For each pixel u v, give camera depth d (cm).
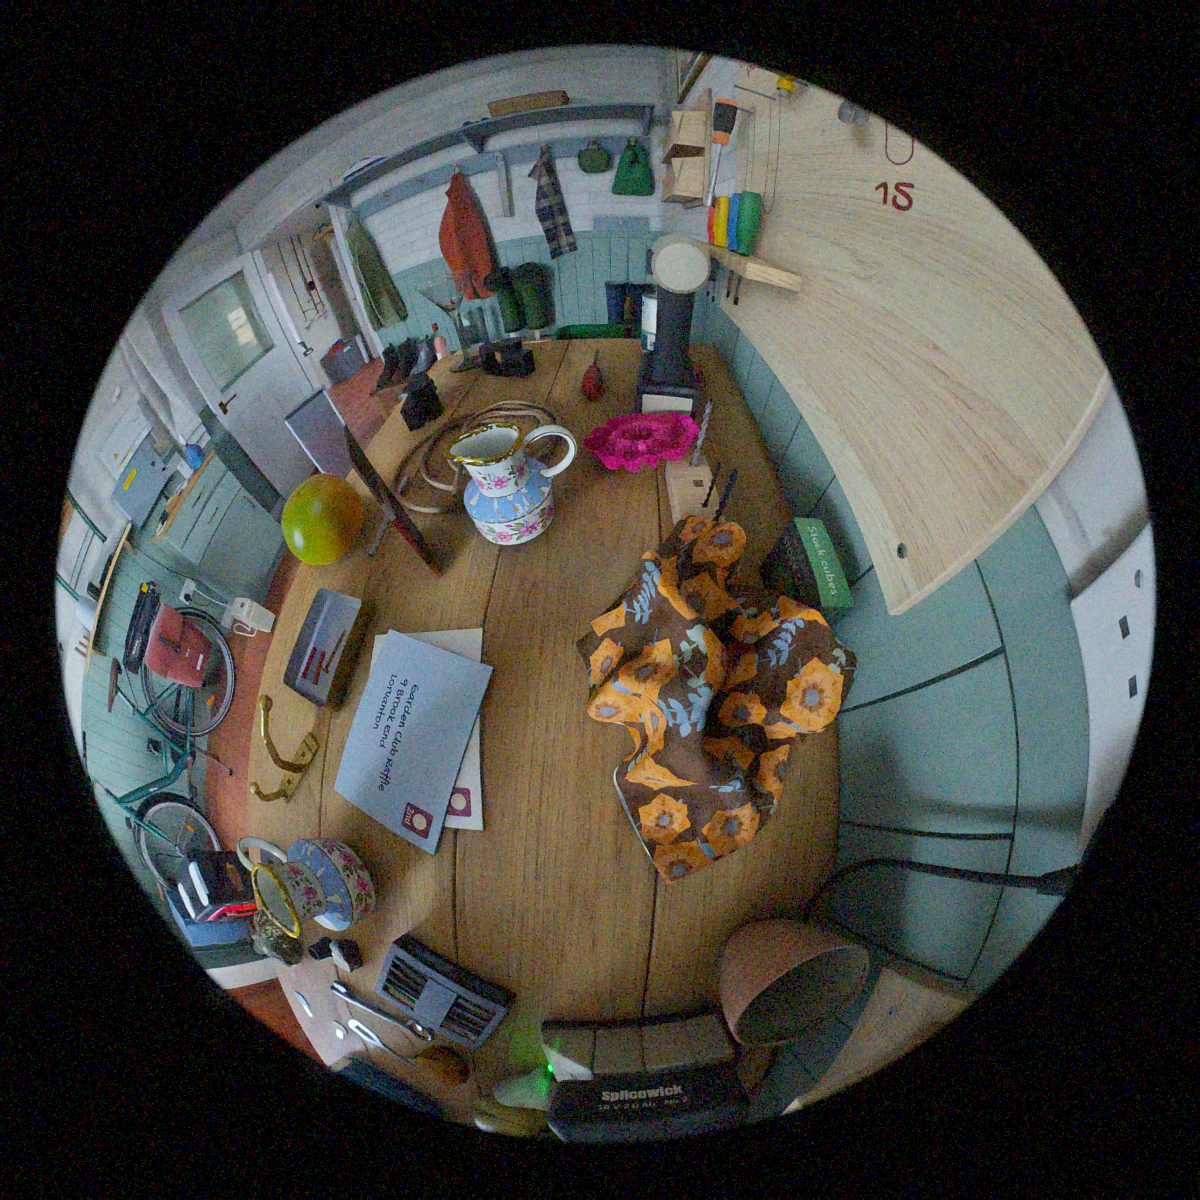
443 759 20.8
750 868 17.0
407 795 19.3
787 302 22.5
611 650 22.9
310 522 23.2
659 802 19.1
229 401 84.4
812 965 8.8
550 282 126.0
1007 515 6.7
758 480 33.4
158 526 54.9
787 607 19.2
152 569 56.0
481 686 23.4
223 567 96.9
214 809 67.1
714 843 17.5
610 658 22.7
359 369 288.4
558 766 21.3
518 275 99.7
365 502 34.3
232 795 76.2
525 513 25.3
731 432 37.5
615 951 14.3
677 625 16.9
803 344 22.2
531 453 34.5
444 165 46.8
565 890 16.9
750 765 20.5
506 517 25.0
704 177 29.3
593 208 85.6
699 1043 6.2
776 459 34.6
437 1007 8.5
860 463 18.1
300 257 117.5
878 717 16.8
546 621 26.4
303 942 9.5
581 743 22.0
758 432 37.7
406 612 27.1
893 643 16.4
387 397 226.9
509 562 29.1
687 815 18.5
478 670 24.0
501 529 25.9
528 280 104.5
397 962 10.4
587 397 40.3
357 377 274.5
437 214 75.9
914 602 14.2
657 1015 10.5
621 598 26.6
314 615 25.8
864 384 15.7
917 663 13.9
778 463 34.2
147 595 44.4
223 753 86.5
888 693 16.2
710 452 35.5
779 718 17.3
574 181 70.1
